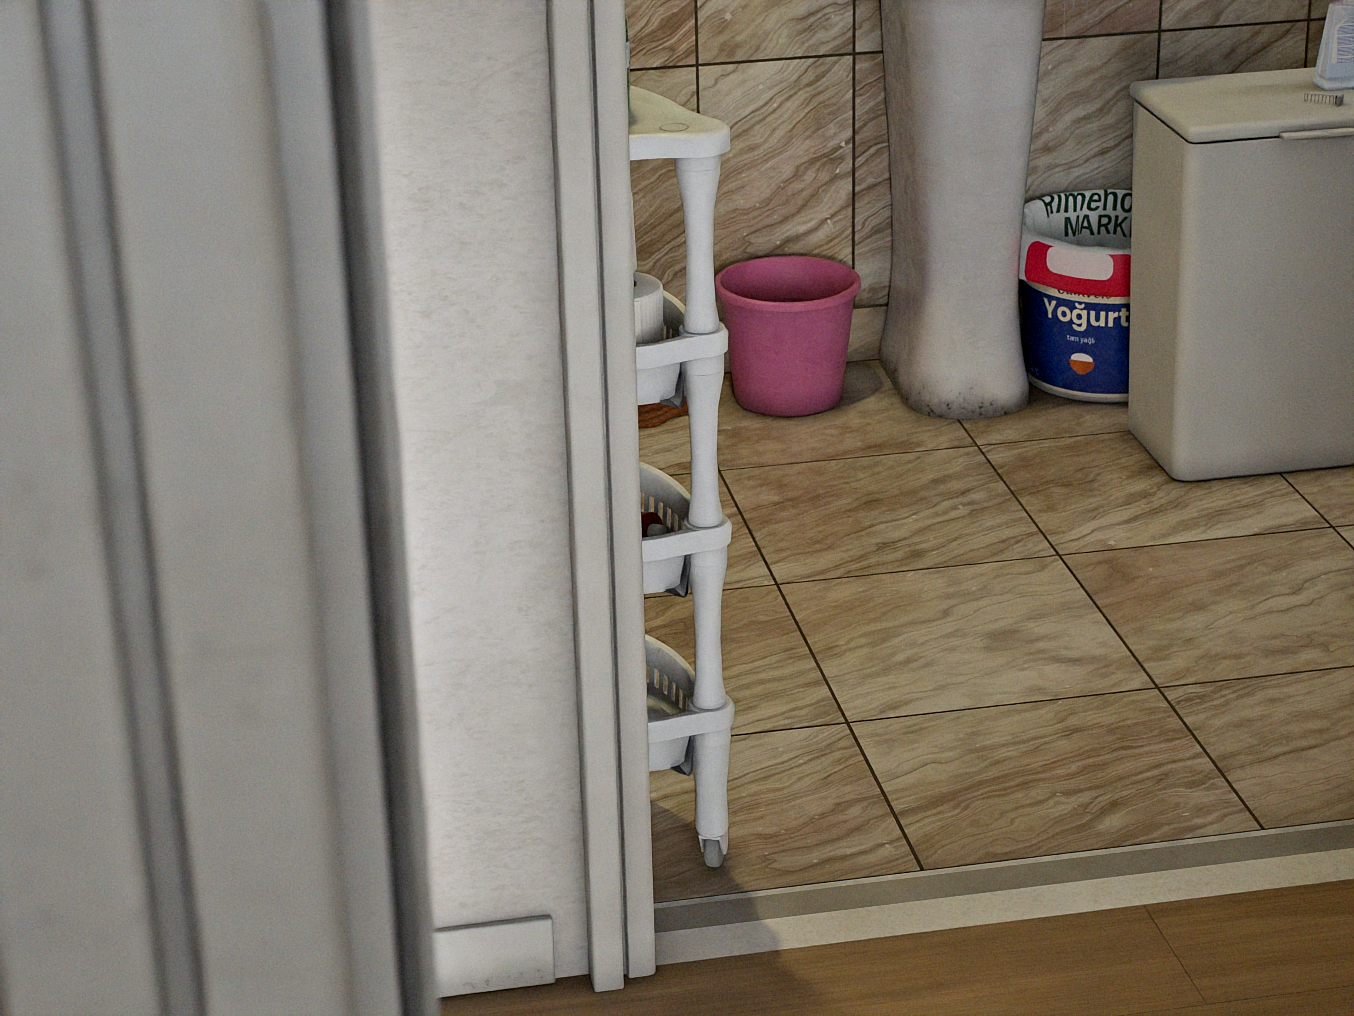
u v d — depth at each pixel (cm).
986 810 317.6
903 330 435.3
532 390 261.1
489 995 285.8
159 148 48.4
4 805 53.0
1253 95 390.6
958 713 339.1
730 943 293.5
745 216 436.4
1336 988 283.3
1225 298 389.4
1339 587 368.6
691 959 290.9
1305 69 402.4
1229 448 400.0
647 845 281.9
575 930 286.6
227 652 52.6
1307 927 293.7
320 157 50.8
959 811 317.5
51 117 47.9
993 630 359.5
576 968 288.5
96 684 52.3
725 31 423.6
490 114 249.5
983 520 391.2
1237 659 350.3
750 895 302.2
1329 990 283.0
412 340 256.9
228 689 52.9
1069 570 375.6
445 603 268.5
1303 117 380.2
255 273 49.7
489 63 247.5
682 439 421.2
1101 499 396.8
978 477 405.2
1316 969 286.5
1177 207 386.0
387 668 59.8
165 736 53.9
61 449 50.3
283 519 51.7
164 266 49.3
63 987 54.9
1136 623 360.3
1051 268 421.9
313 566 52.8
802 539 386.8
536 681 273.8
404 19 244.5
